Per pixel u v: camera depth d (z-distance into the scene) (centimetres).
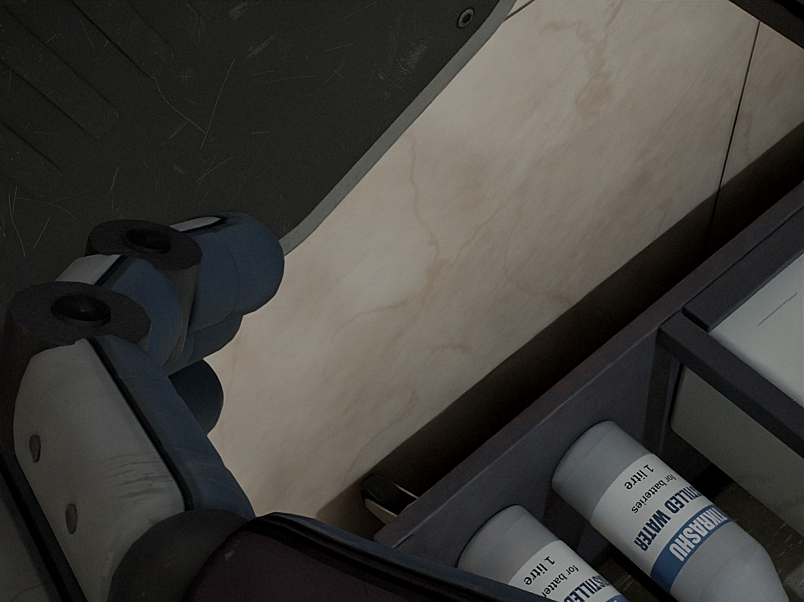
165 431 12.1
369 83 52.4
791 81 150.1
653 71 127.8
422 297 123.3
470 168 116.0
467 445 148.8
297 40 48.2
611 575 175.7
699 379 148.6
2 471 14.2
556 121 121.1
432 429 140.6
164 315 14.4
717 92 139.4
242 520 11.4
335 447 128.7
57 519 12.3
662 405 153.8
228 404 112.0
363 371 123.9
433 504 129.0
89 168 45.1
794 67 148.5
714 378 137.1
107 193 46.3
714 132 144.5
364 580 10.6
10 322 13.3
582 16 114.0
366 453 133.7
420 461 143.1
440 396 137.4
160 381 13.0
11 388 13.4
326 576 10.6
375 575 10.6
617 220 141.2
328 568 10.7
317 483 130.5
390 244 114.5
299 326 112.4
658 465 140.6
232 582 10.6
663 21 123.6
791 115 155.6
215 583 10.6
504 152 118.2
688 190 148.8
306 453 125.6
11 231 44.4
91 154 44.8
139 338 13.4
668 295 140.9
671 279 160.3
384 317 120.8
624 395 144.0
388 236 113.5
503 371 144.0
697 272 142.4
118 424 12.2
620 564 173.1
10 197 43.5
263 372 112.8
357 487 136.7
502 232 126.3
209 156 48.7
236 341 107.5
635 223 144.6
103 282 14.1
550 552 136.3
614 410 144.6
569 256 138.6
